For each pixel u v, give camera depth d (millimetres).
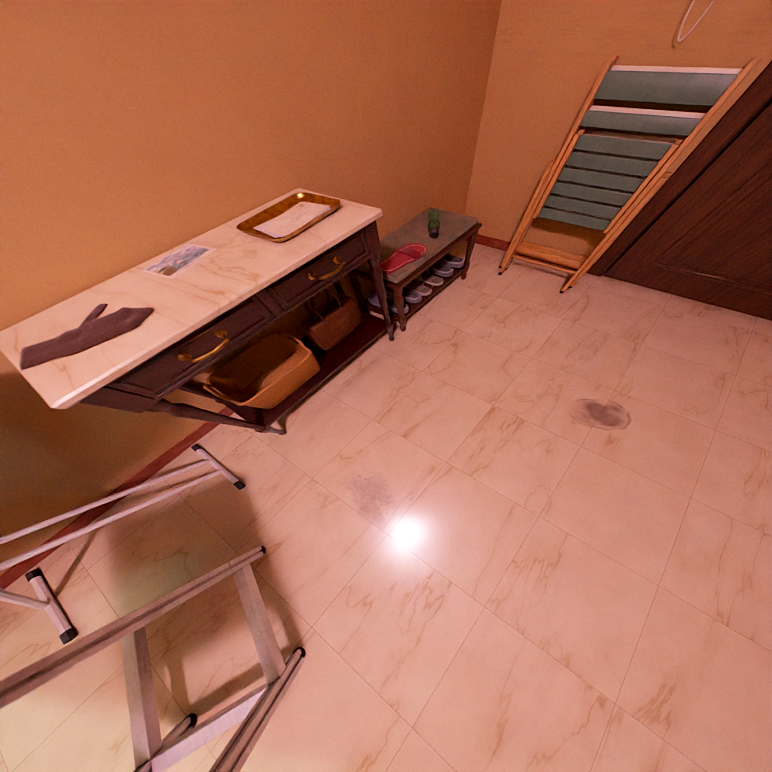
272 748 697
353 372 1319
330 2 590
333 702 733
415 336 1416
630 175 1068
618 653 746
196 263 611
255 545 948
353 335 1221
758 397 1111
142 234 605
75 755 714
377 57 731
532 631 781
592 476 993
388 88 809
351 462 1082
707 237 1157
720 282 1279
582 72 947
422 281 1459
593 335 1340
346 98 740
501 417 1141
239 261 604
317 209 692
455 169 1317
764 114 831
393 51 752
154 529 998
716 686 702
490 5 885
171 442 1077
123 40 434
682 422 1077
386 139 918
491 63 1046
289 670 708
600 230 1356
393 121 893
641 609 791
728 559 838
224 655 799
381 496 1006
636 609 791
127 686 686
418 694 730
